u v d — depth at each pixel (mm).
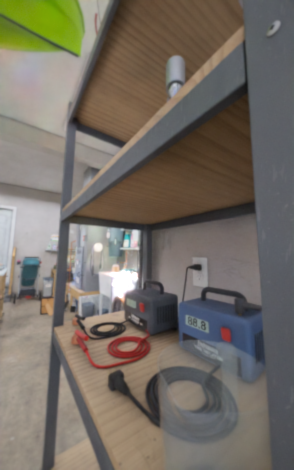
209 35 473
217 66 148
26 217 5113
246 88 133
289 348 95
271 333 102
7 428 1211
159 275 916
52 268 5329
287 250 99
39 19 826
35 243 5183
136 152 249
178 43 491
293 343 93
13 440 1134
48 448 605
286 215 100
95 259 3576
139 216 753
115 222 852
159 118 213
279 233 102
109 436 262
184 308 503
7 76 1933
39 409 1361
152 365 430
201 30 462
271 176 108
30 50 974
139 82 604
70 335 583
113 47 503
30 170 4124
